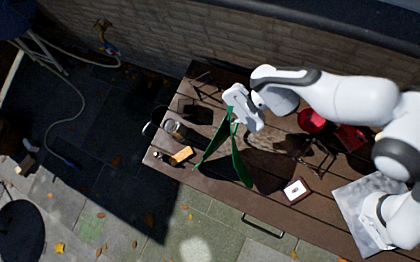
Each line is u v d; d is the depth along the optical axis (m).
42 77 2.372
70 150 2.054
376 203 0.858
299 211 1.015
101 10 1.378
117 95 2.093
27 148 2.047
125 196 1.833
